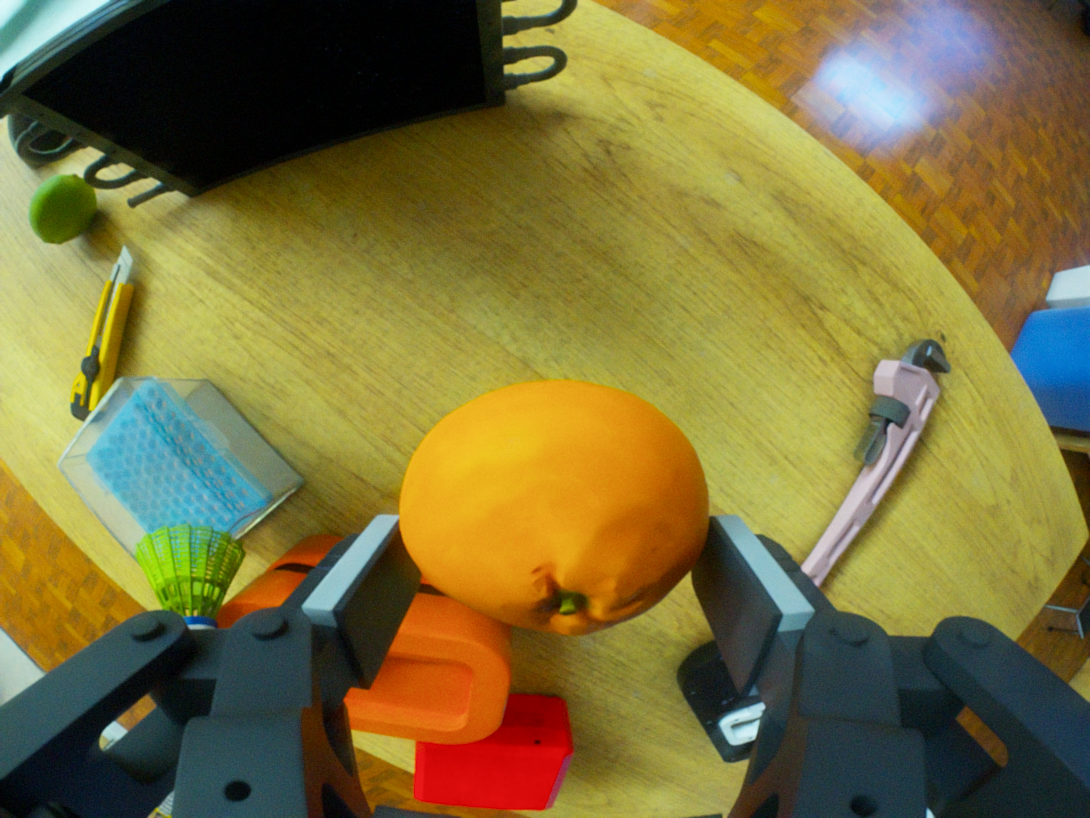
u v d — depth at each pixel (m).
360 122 0.265
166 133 0.204
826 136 0.968
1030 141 0.908
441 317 0.297
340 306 0.298
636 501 0.064
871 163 0.971
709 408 0.300
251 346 0.302
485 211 0.289
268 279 0.296
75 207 0.254
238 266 0.296
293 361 0.302
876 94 0.938
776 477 0.304
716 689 0.294
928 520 0.306
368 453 0.308
